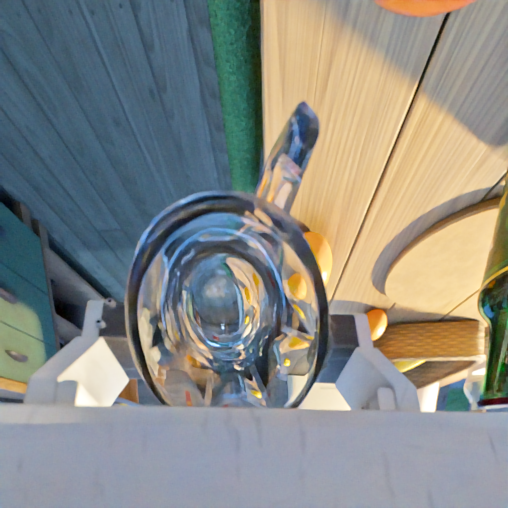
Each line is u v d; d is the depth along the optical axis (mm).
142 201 1057
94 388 76
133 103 756
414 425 61
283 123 195
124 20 609
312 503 54
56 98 749
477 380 620
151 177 962
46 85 722
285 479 55
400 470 57
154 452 54
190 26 617
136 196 1036
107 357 75
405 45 156
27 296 1084
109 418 55
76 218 1142
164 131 821
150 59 671
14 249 1023
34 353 1125
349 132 200
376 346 515
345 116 190
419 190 243
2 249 978
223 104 238
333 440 58
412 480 57
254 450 56
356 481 56
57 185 999
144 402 2589
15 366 1044
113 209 1095
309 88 176
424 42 155
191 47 648
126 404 1926
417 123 193
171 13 598
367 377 79
